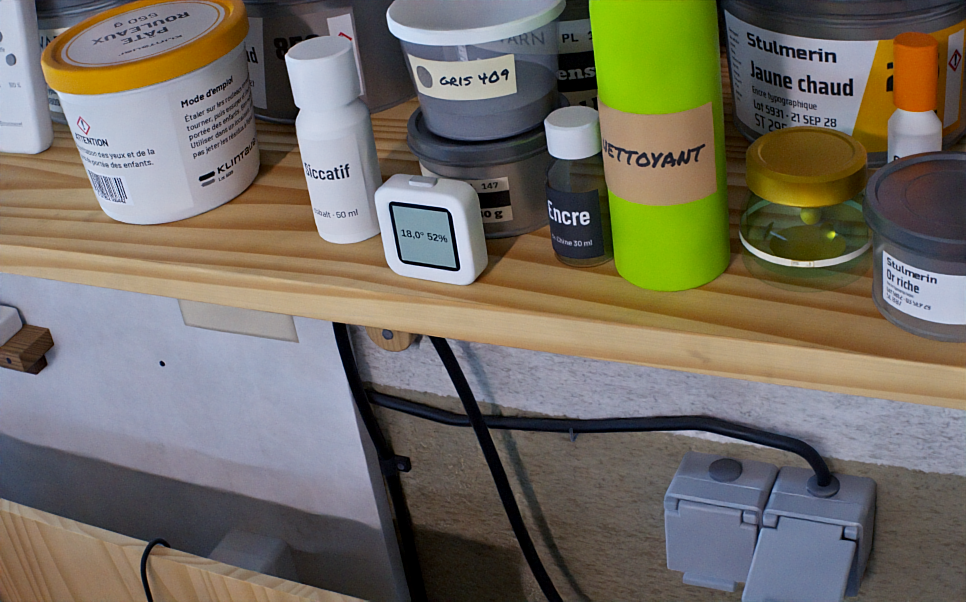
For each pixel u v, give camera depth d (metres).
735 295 0.540
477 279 0.578
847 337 0.504
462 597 1.156
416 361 1.021
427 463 1.078
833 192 0.511
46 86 0.796
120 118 0.626
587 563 1.065
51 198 0.715
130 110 0.623
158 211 0.658
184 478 1.201
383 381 1.048
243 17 0.648
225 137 0.656
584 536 1.049
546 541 1.071
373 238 0.622
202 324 1.069
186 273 0.626
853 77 0.591
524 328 0.556
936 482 0.876
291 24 0.709
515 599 1.127
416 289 0.578
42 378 1.216
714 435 0.938
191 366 1.107
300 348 1.038
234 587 0.916
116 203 0.663
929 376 0.484
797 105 0.613
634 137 0.513
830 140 0.535
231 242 0.638
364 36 0.719
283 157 0.713
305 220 0.647
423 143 0.591
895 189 0.504
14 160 0.771
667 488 0.984
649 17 0.484
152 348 1.117
